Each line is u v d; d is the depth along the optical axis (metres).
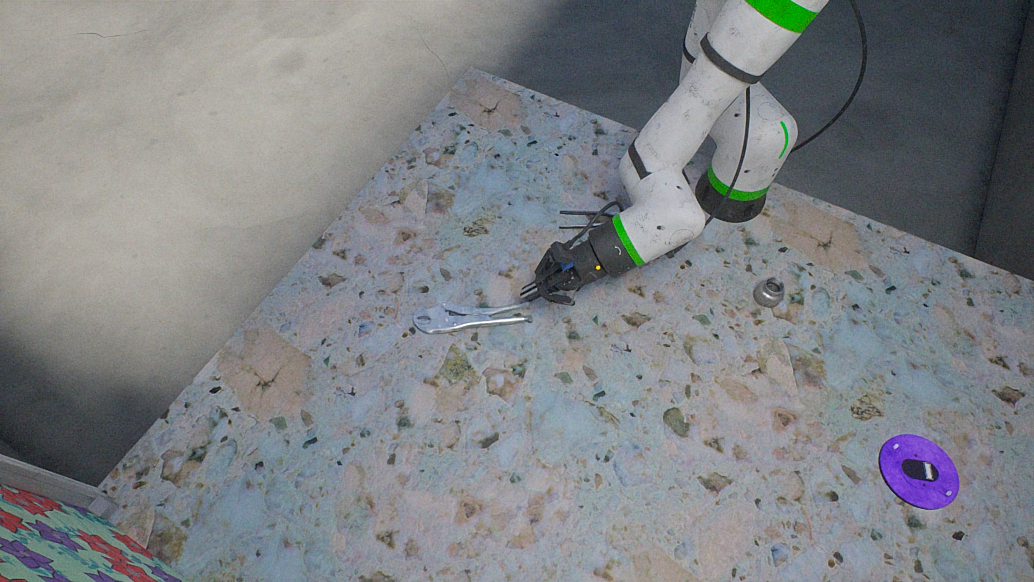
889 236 1.290
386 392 1.119
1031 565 0.960
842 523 0.995
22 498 0.828
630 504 1.013
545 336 1.176
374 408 1.104
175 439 1.078
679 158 1.043
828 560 0.966
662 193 1.016
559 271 1.115
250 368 1.147
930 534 0.985
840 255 1.266
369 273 1.254
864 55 1.005
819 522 0.996
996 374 1.127
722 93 0.952
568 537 0.988
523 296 1.140
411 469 1.047
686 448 1.061
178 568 0.969
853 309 1.200
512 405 1.104
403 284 1.240
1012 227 1.927
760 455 1.053
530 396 1.113
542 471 1.043
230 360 1.156
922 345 1.158
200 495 1.027
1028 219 1.852
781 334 1.173
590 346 1.164
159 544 0.988
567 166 1.400
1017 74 2.530
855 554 0.971
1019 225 1.889
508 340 1.172
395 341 1.173
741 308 1.203
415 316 1.182
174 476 1.044
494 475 1.040
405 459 1.056
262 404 1.110
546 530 0.994
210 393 1.122
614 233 1.037
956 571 0.957
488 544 0.983
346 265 1.265
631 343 1.166
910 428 1.075
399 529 0.996
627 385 1.122
